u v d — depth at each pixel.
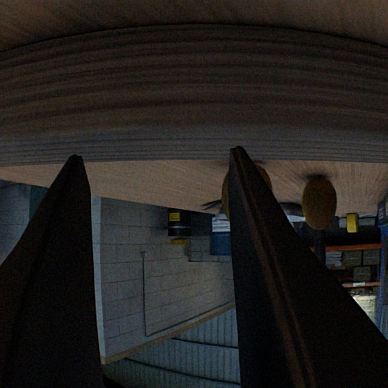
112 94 0.095
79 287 0.064
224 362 7.643
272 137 0.100
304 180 0.415
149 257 4.564
